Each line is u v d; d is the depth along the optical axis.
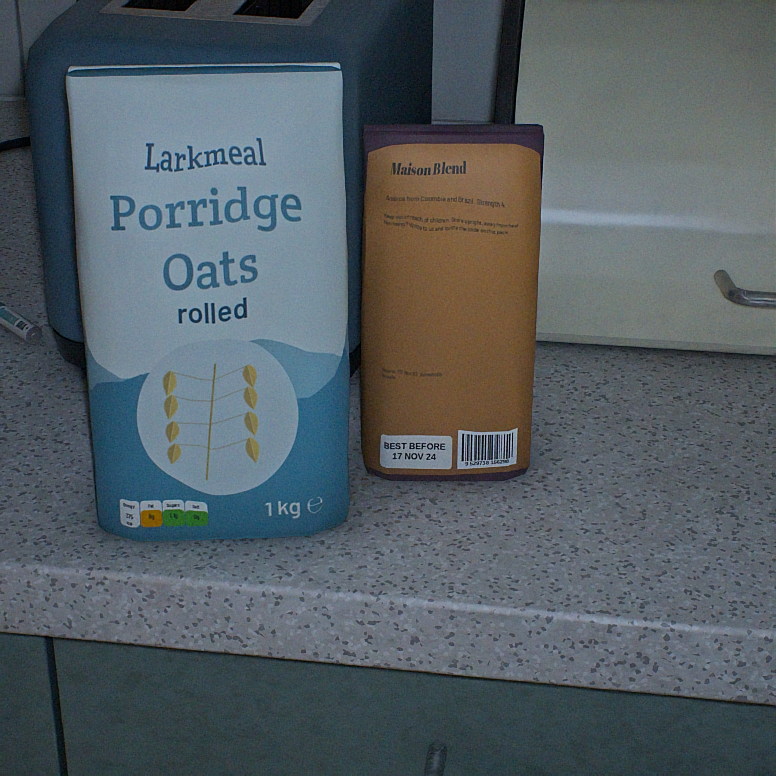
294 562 0.773
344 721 0.835
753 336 0.942
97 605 0.774
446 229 0.775
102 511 0.785
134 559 0.774
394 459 0.827
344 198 0.737
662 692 0.753
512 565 0.773
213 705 0.842
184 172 0.706
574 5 0.971
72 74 0.708
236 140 0.706
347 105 0.832
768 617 0.740
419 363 0.804
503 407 0.816
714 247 0.929
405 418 0.817
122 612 0.774
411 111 0.990
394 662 0.765
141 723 0.855
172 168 0.706
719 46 0.948
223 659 0.827
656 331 0.948
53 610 0.779
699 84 0.938
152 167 0.705
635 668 0.748
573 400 0.908
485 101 1.270
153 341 0.736
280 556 0.778
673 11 0.964
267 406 0.757
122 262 0.719
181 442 0.759
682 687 0.750
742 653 0.736
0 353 0.950
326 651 0.768
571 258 0.939
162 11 0.873
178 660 0.832
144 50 0.831
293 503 0.781
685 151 0.929
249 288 0.732
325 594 0.754
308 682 0.827
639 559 0.778
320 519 0.788
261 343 0.744
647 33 0.956
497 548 0.785
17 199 1.146
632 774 0.826
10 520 0.802
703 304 0.938
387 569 0.769
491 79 1.261
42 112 0.850
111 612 0.775
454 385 0.808
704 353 0.957
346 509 0.795
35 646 0.840
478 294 0.786
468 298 0.788
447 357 0.801
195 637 0.775
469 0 1.235
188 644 0.777
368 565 0.772
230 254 0.724
